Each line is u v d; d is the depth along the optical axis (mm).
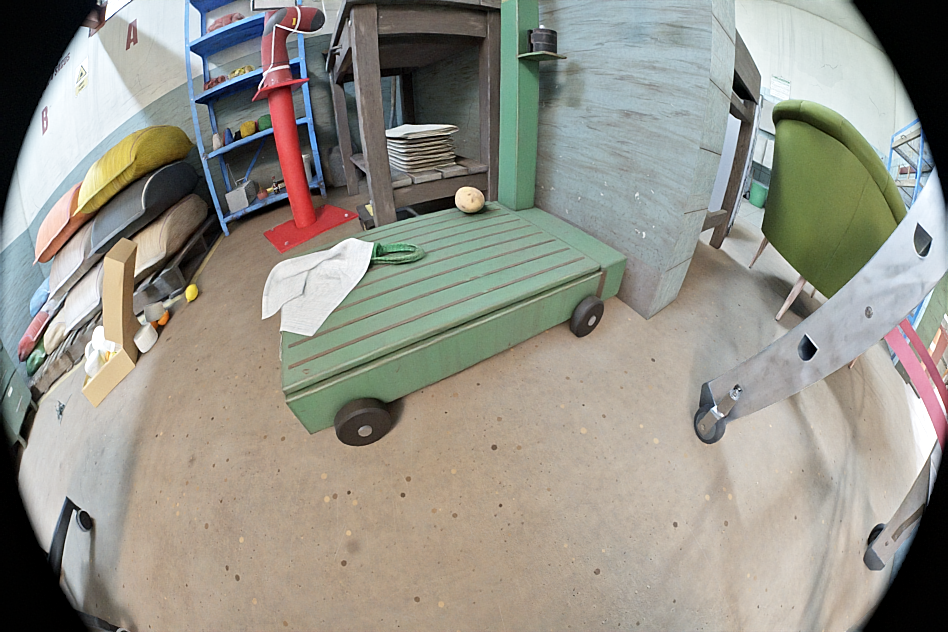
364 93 623
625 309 737
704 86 331
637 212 620
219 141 1131
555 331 677
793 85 1169
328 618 240
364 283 546
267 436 457
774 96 1518
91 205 391
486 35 668
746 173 999
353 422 410
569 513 371
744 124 709
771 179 690
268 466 410
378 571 307
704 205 556
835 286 406
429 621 258
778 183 615
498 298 497
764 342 609
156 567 176
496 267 576
